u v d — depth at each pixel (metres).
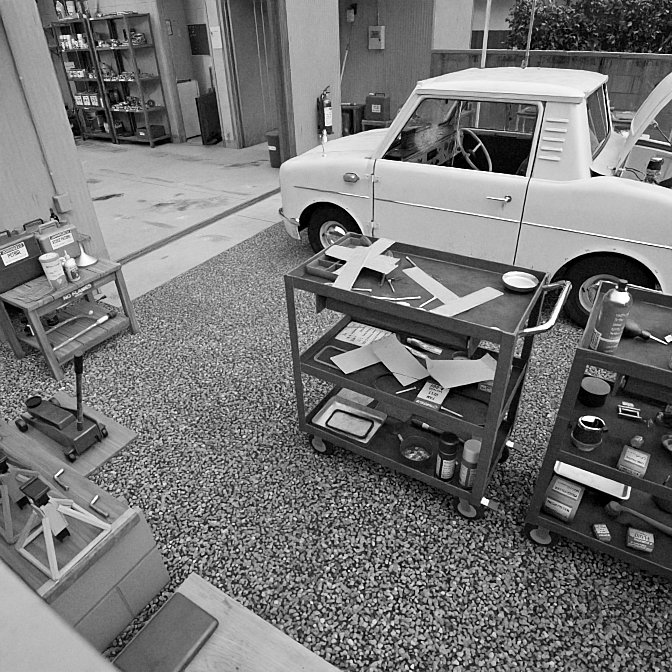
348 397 2.150
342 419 2.039
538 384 2.432
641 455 1.360
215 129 7.400
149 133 7.288
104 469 2.055
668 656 1.366
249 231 4.299
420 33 6.561
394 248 1.828
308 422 2.032
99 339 2.743
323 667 1.312
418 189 2.867
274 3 4.829
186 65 10.690
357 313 1.581
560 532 1.547
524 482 1.930
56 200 3.293
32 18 2.891
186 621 1.394
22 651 0.341
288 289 1.634
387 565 1.659
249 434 2.208
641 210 2.300
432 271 1.681
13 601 0.373
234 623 1.420
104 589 1.374
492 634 1.447
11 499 1.332
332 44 5.523
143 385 2.530
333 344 1.958
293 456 2.092
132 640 1.355
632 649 1.386
